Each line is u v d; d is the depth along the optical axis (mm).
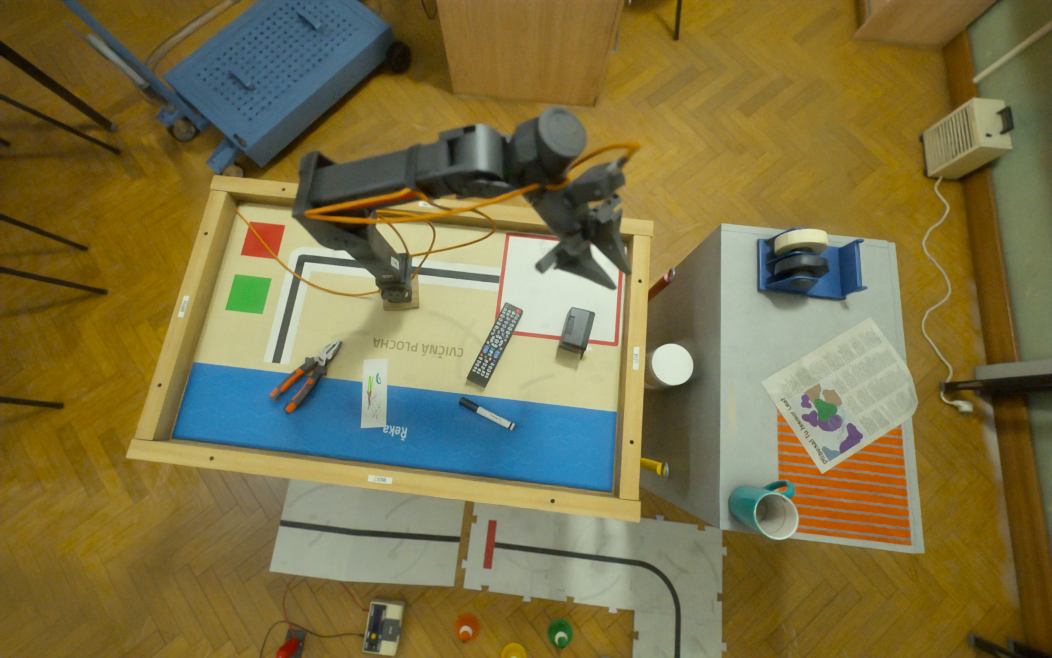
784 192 1799
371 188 512
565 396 941
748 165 1829
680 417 1075
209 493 1529
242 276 1006
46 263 1732
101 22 2010
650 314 1439
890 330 907
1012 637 1420
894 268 942
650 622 1428
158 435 894
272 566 1406
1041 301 1493
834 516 822
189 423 928
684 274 1161
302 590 1457
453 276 1006
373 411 934
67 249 1746
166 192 1805
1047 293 1479
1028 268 1544
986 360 1634
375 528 1445
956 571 1466
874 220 1769
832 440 854
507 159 504
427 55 1963
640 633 1421
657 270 1720
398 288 859
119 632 1429
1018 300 1564
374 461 909
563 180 524
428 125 1878
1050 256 1482
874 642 1418
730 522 821
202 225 990
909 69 1941
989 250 1666
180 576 1467
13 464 1553
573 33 1549
